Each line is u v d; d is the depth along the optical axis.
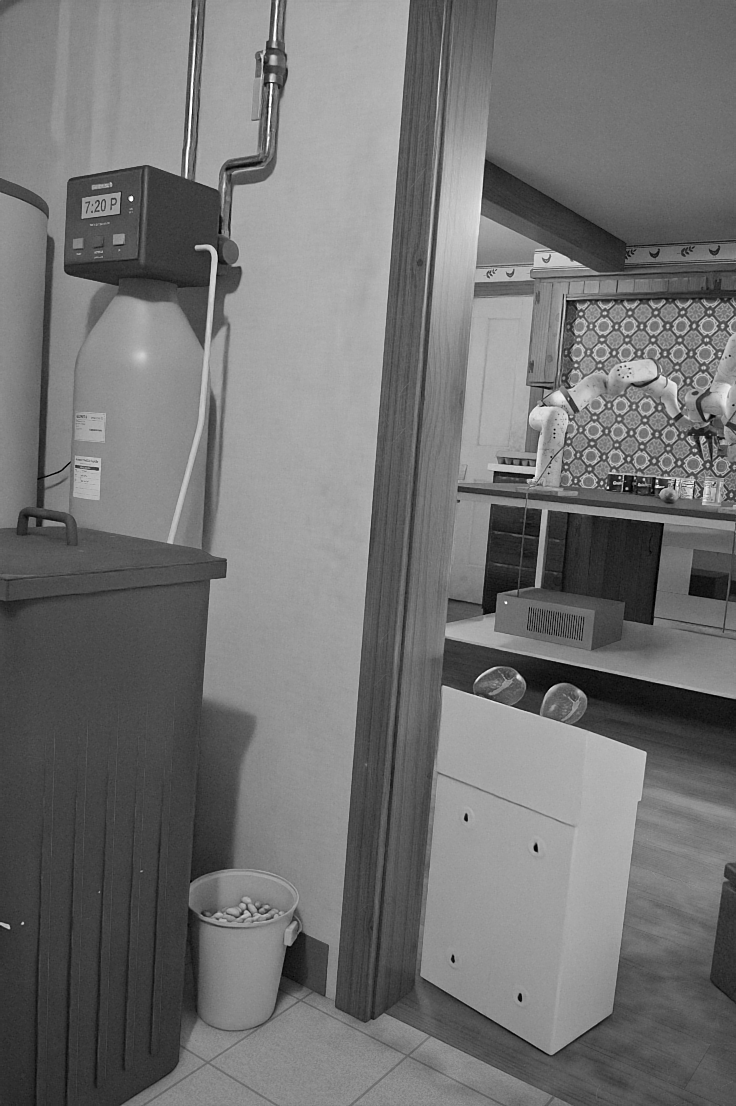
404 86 1.457
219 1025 1.545
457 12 1.425
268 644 1.706
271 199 1.650
